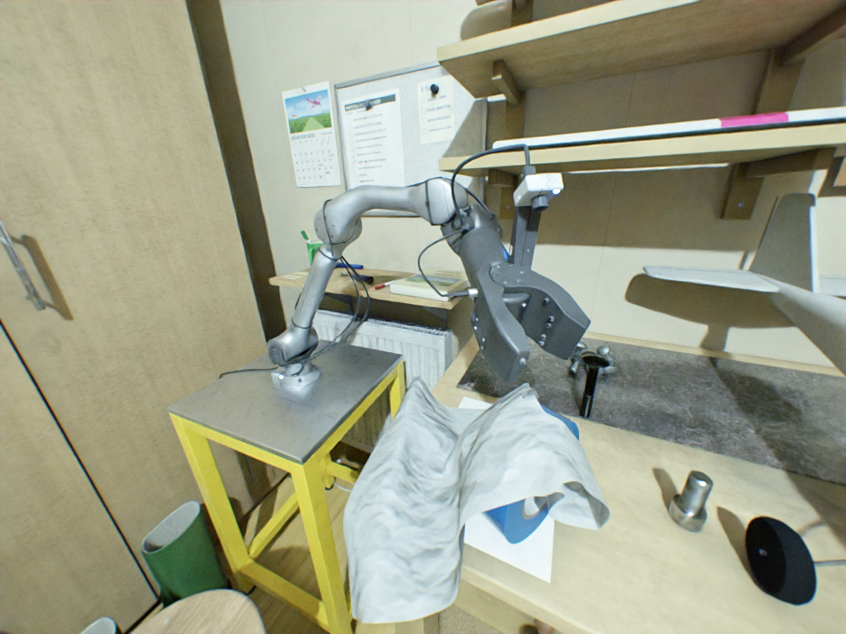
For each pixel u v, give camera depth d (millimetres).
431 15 737
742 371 606
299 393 716
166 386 807
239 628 514
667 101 607
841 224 560
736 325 676
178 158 767
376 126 880
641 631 250
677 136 446
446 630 693
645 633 249
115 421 720
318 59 902
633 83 620
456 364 661
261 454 583
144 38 681
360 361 853
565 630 263
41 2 550
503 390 563
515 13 645
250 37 979
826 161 405
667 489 370
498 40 481
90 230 643
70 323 633
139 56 677
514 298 328
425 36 758
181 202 785
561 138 506
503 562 299
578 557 302
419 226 936
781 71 515
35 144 564
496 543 316
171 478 847
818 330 398
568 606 266
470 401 538
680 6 389
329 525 634
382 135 881
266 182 1157
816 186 558
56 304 612
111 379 704
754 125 405
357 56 848
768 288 504
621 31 445
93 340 668
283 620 856
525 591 277
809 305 424
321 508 601
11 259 532
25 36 539
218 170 856
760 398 525
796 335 638
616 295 761
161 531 779
